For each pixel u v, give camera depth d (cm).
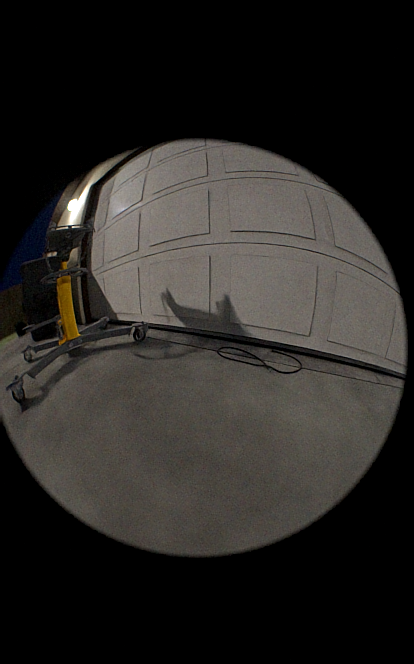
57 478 10.7
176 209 63.2
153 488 17.9
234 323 79.5
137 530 7.9
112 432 29.3
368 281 30.6
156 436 30.3
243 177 37.3
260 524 9.1
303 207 33.7
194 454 26.3
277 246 52.6
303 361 61.6
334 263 40.4
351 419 24.2
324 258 42.6
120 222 83.3
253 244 57.6
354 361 50.0
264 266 59.9
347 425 23.2
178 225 68.2
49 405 30.8
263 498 14.7
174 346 79.5
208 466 23.4
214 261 70.4
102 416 33.5
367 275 29.7
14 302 179.9
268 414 35.6
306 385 44.9
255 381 50.2
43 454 14.0
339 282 42.7
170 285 87.7
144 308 105.5
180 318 94.3
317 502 8.4
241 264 64.7
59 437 21.9
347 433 20.8
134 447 26.5
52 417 26.9
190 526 10.6
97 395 41.3
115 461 22.0
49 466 12.1
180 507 14.6
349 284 39.5
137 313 110.5
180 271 80.9
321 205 26.6
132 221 78.5
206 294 79.8
